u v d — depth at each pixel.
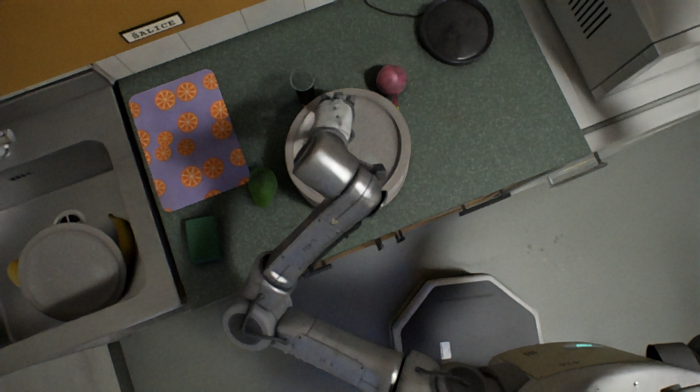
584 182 2.014
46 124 1.122
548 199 2.001
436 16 1.149
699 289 1.936
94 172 1.297
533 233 1.976
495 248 1.965
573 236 1.974
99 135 1.117
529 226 1.981
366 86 1.138
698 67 1.200
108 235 1.288
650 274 1.947
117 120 1.123
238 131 1.119
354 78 1.142
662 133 2.052
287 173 1.101
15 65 0.520
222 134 1.115
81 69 1.047
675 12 0.932
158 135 1.115
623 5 0.962
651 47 0.933
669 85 1.192
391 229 1.078
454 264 1.954
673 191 2.007
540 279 1.943
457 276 1.779
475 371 0.794
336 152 0.654
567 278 1.944
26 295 1.209
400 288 1.937
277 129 1.119
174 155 1.107
